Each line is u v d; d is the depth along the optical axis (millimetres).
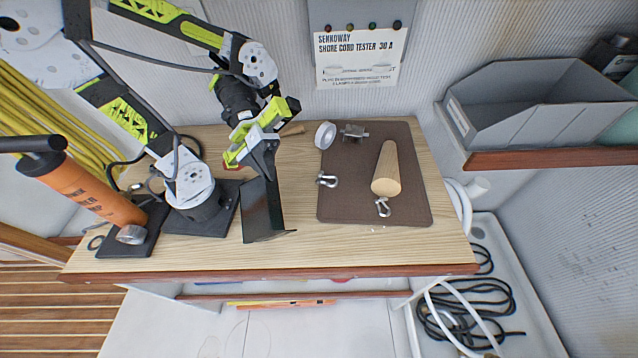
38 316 1061
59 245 833
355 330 977
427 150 606
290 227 486
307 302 937
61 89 614
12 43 202
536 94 612
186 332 999
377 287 755
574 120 460
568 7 479
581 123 471
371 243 457
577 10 484
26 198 755
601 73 515
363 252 447
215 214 492
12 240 708
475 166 512
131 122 301
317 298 740
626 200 659
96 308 1073
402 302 844
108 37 514
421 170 565
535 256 969
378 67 510
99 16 481
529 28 511
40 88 611
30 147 296
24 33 204
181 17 279
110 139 763
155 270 443
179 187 407
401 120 685
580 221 786
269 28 506
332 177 548
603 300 724
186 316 1037
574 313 816
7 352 978
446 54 556
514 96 616
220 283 753
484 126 576
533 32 517
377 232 471
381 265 431
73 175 354
